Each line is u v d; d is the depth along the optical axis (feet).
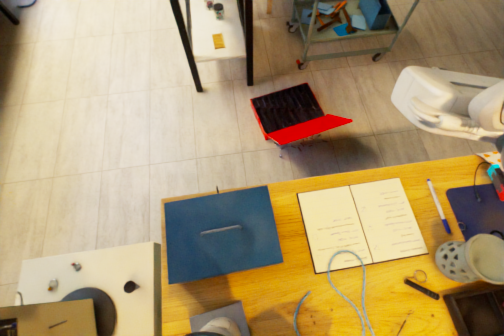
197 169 5.666
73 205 5.361
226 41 5.737
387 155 5.803
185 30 4.864
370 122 6.123
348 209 2.293
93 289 2.401
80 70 6.684
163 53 6.905
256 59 6.836
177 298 2.050
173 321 1.991
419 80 0.738
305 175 5.620
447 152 5.835
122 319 2.341
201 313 2.011
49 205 5.360
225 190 2.383
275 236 1.946
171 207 2.027
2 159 5.744
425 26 7.301
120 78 6.591
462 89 0.689
